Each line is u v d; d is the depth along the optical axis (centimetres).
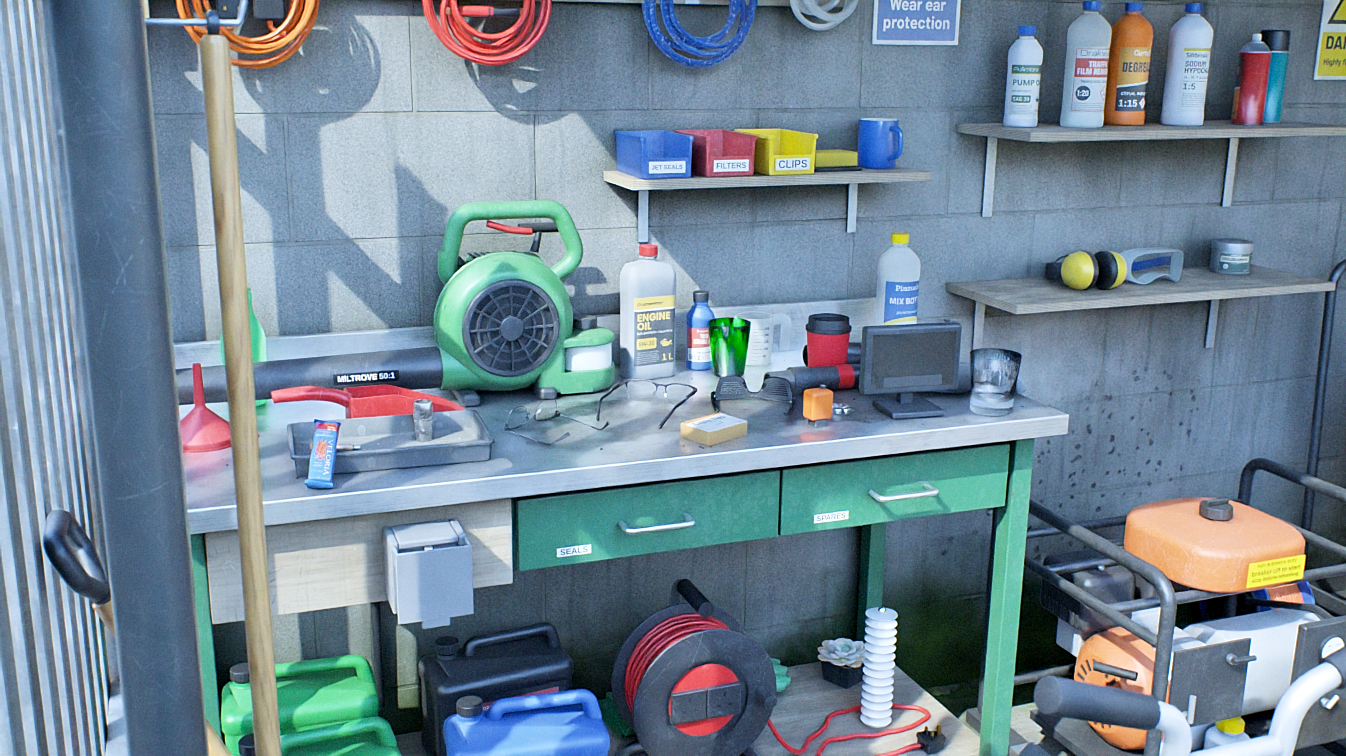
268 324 234.9
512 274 226.2
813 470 218.3
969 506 231.8
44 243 183.1
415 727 264.5
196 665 119.0
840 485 221.0
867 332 222.6
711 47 243.5
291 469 195.0
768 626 289.3
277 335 235.9
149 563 113.1
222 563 185.3
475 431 211.8
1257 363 322.5
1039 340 297.1
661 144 251.9
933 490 223.5
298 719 229.1
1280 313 321.3
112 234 105.8
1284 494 336.8
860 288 277.0
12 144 160.0
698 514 212.5
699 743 236.5
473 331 225.4
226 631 245.7
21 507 141.9
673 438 212.3
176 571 115.0
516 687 243.1
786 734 258.1
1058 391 302.5
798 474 217.5
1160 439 317.2
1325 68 307.4
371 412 213.3
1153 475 319.2
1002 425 223.9
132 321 108.0
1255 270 303.8
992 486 232.6
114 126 104.0
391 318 242.6
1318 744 273.9
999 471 232.4
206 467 195.4
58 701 154.0
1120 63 272.5
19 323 151.3
